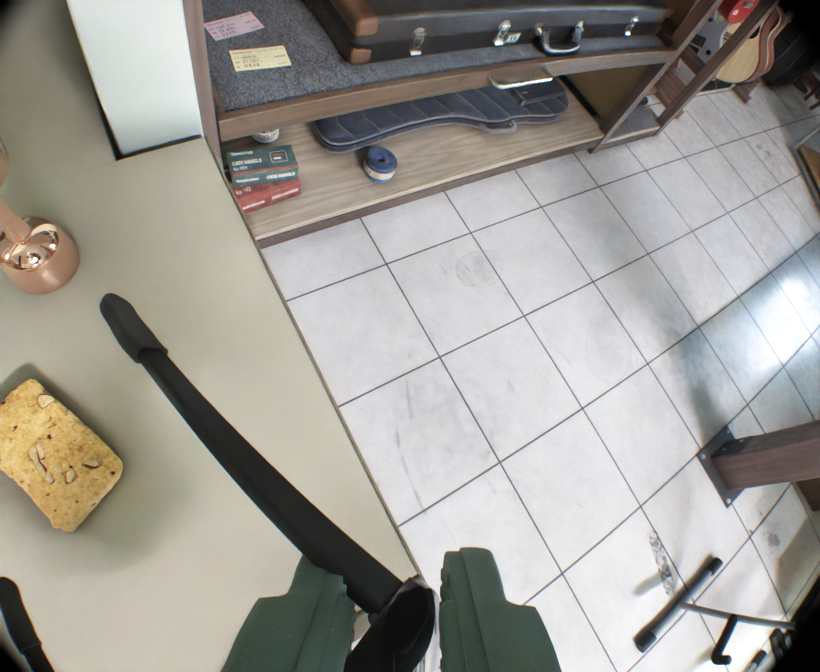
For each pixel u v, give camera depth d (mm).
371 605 80
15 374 215
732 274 1588
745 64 1815
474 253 1324
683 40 1177
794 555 1186
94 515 200
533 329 1269
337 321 1137
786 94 2489
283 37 825
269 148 1057
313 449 238
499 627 66
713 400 1330
